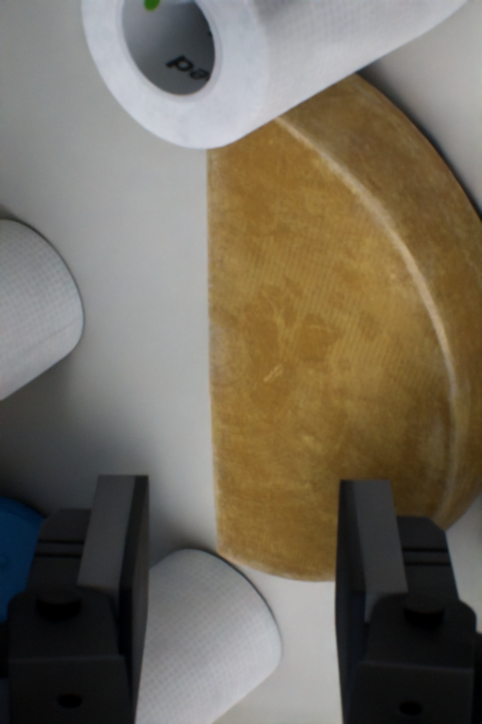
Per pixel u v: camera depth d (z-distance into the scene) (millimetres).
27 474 567
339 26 335
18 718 181
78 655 203
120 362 512
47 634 208
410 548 242
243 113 329
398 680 190
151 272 486
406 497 421
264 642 516
